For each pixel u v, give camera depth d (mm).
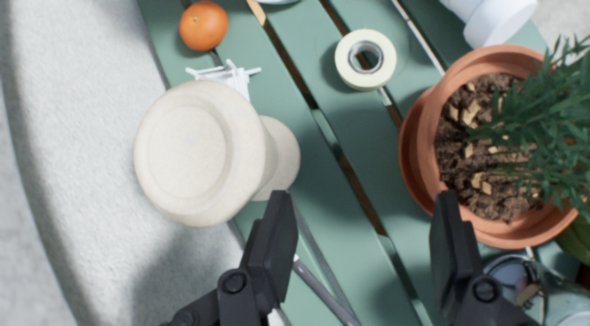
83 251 156
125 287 173
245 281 107
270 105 318
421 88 291
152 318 179
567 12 861
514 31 247
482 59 181
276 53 319
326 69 308
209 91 145
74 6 245
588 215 115
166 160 150
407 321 293
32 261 92
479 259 102
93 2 283
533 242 163
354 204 303
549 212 181
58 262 136
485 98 194
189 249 259
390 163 297
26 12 178
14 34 161
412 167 290
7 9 159
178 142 149
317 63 310
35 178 145
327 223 308
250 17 323
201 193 146
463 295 93
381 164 299
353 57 302
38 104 167
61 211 154
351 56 286
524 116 101
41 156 155
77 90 212
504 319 83
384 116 298
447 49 286
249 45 323
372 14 300
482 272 98
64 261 140
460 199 199
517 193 188
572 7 856
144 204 233
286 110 315
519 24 235
